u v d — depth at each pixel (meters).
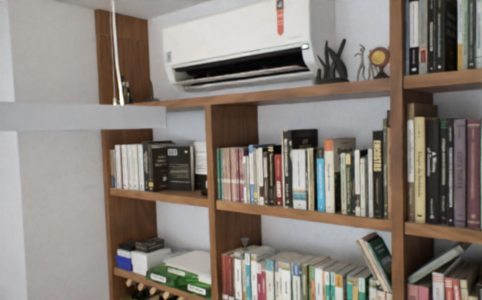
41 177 1.935
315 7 1.511
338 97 1.480
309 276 1.461
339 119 1.649
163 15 2.258
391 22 1.194
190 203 1.789
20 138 1.863
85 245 2.107
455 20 1.220
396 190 1.216
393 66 1.198
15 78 1.844
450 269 1.232
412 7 1.180
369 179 1.289
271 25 1.584
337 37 1.631
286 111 1.802
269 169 1.534
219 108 1.700
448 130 1.141
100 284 2.175
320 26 1.541
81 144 2.084
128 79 2.247
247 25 1.656
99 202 2.164
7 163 1.933
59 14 1.992
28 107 1.126
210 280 1.771
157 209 2.400
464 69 1.105
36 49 1.912
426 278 1.278
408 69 1.199
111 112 1.325
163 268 1.997
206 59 1.835
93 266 2.143
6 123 1.084
